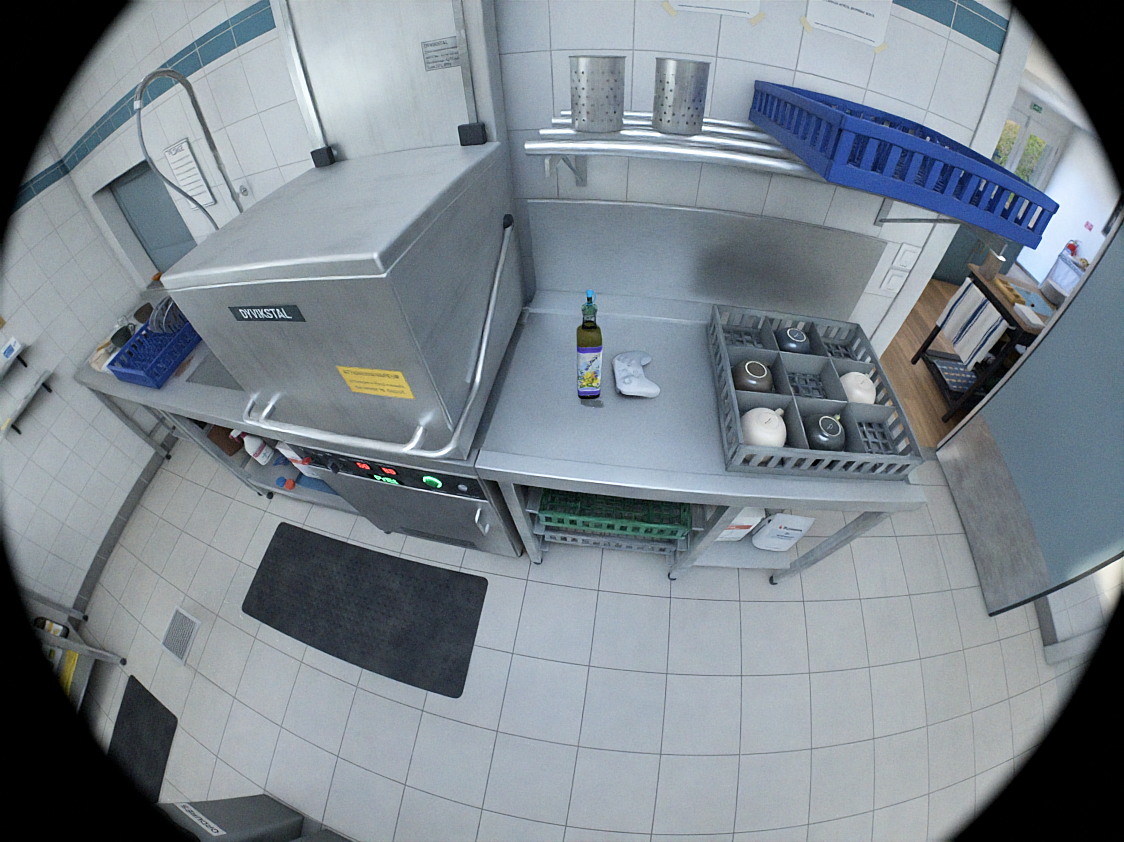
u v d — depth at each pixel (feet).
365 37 1.999
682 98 1.722
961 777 2.118
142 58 1.930
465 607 4.469
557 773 3.161
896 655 3.545
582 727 3.517
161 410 3.581
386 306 1.619
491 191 2.570
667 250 3.491
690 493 2.490
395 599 4.501
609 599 4.546
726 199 3.061
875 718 3.074
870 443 2.620
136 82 2.130
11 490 2.377
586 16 2.106
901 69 1.800
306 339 1.886
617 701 3.704
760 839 2.392
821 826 2.330
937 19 1.380
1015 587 3.128
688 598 4.488
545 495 4.188
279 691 3.515
